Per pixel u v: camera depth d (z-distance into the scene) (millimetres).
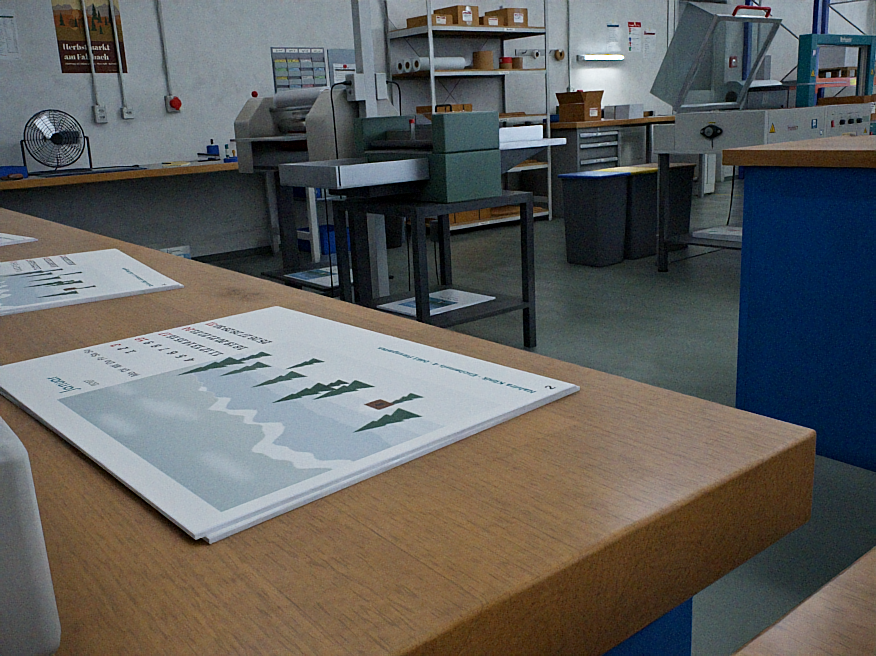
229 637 236
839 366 2222
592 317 3953
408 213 3052
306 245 6342
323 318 590
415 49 6937
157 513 314
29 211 5301
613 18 8362
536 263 5398
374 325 580
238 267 5838
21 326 633
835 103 5469
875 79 10055
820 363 2263
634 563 290
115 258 916
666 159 4756
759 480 336
